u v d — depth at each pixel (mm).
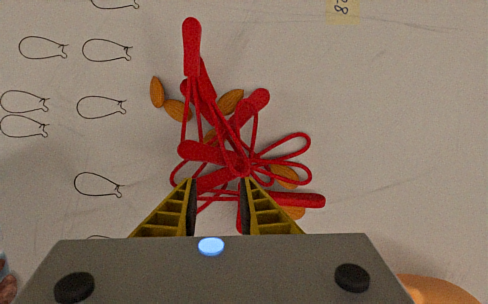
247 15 248
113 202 251
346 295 58
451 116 245
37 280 59
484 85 245
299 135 242
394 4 246
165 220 125
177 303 55
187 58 227
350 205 247
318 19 247
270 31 248
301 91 247
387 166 246
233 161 223
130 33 250
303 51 247
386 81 246
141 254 67
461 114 245
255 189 145
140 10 250
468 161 245
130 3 250
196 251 68
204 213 249
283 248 70
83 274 58
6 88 252
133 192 250
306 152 248
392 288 60
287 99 248
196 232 249
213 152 220
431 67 245
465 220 245
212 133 242
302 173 248
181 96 249
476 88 245
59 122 251
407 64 246
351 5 246
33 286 58
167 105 242
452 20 245
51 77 251
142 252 67
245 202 136
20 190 252
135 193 250
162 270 62
